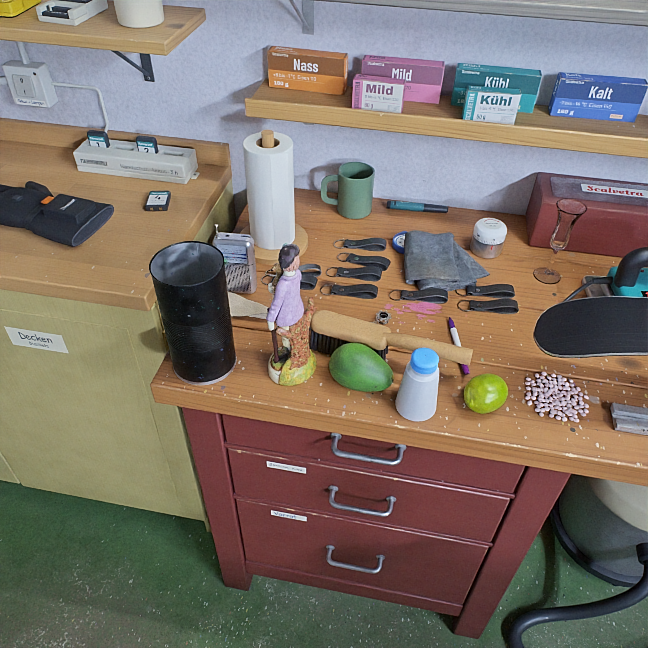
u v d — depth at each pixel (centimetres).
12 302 109.2
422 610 149.9
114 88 126.2
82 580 153.6
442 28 106.0
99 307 105.5
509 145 118.2
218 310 82.8
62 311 108.2
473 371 94.0
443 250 111.7
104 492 155.0
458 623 140.9
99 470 146.7
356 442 99.6
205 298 79.6
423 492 106.0
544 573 157.5
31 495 171.0
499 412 88.1
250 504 121.3
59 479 154.3
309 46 112.6
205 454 110.6
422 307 104.8
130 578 154.2
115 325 108.0
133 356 112.8
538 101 111.4
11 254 107.0
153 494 150.0
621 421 85.8
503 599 152.3
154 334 107.6
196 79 121.3
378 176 128.4
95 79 125.6
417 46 108.9
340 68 109.2
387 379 86.9
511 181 123.4
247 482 115.5
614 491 135.2
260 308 100.2
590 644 144.9
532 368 94.7
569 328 82.6
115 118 131.1
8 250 107.8
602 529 143.0
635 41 101.6
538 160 119.2
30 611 147.8
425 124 103.9
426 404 84.4
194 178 127.5
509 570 118.6
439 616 148.9
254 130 126.6
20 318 111.5
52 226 108.0
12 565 156.1
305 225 122.7
